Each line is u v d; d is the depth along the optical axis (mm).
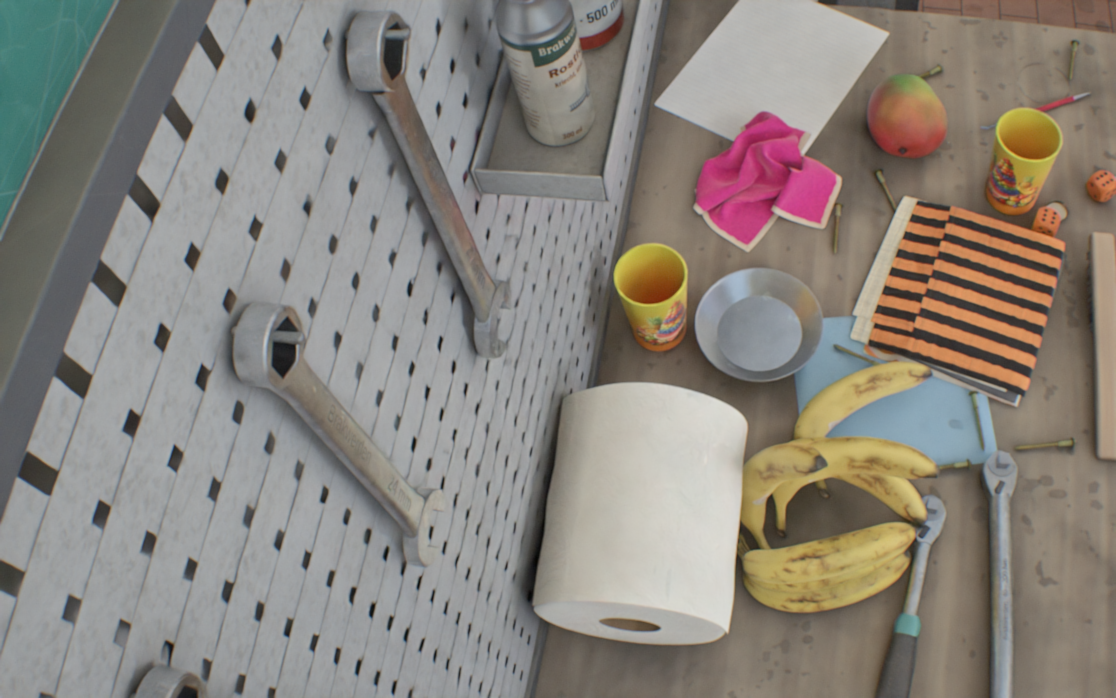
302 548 567
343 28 548
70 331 354
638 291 1285
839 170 1370
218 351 465
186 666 457
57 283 344
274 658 543
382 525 678
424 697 866
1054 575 1098
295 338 465
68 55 374
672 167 1412
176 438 439
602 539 1009
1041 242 1252
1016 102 1376
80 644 379
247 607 511
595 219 1216
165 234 415
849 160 1374
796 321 1271
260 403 508
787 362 1247
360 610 654
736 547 1127
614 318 1325
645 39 1414
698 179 1387
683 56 1495
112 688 402
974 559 1122
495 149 809
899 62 1434
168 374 428
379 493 629
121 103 370
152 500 423
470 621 893
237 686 554
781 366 1245
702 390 1264
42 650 357
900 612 1112
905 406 1214
